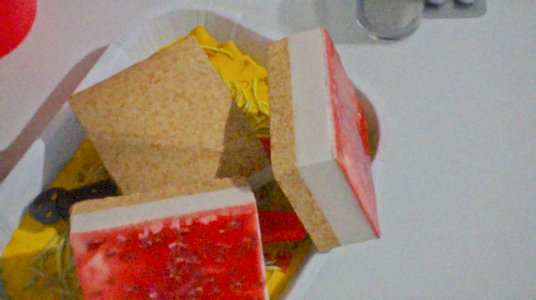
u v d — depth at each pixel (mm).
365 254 566
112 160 519
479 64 612
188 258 481
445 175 584
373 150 552
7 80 613
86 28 626
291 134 481
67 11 631
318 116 483
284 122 487
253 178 523
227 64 588
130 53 580
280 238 530
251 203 478
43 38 624
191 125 522
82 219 480
